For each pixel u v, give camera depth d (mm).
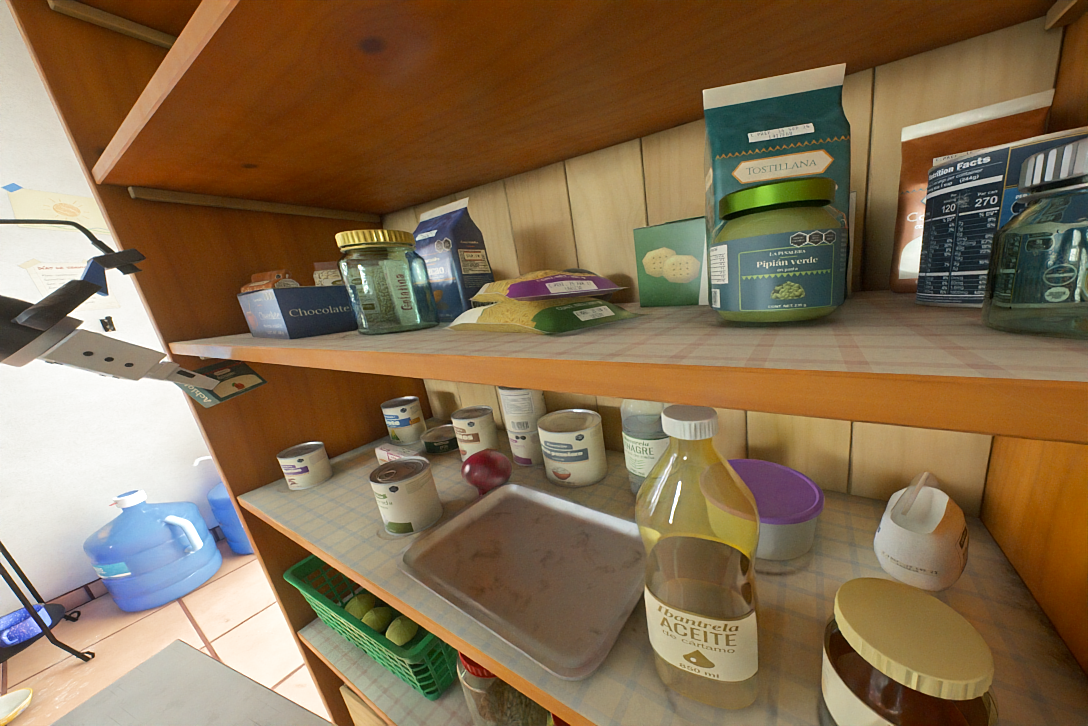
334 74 294
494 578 386
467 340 272
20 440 1187
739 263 204
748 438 526
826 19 278
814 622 310
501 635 307
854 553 380
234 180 509
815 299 194
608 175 517
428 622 345
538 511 495
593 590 360
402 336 342
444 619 343
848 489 505
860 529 413
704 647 239
